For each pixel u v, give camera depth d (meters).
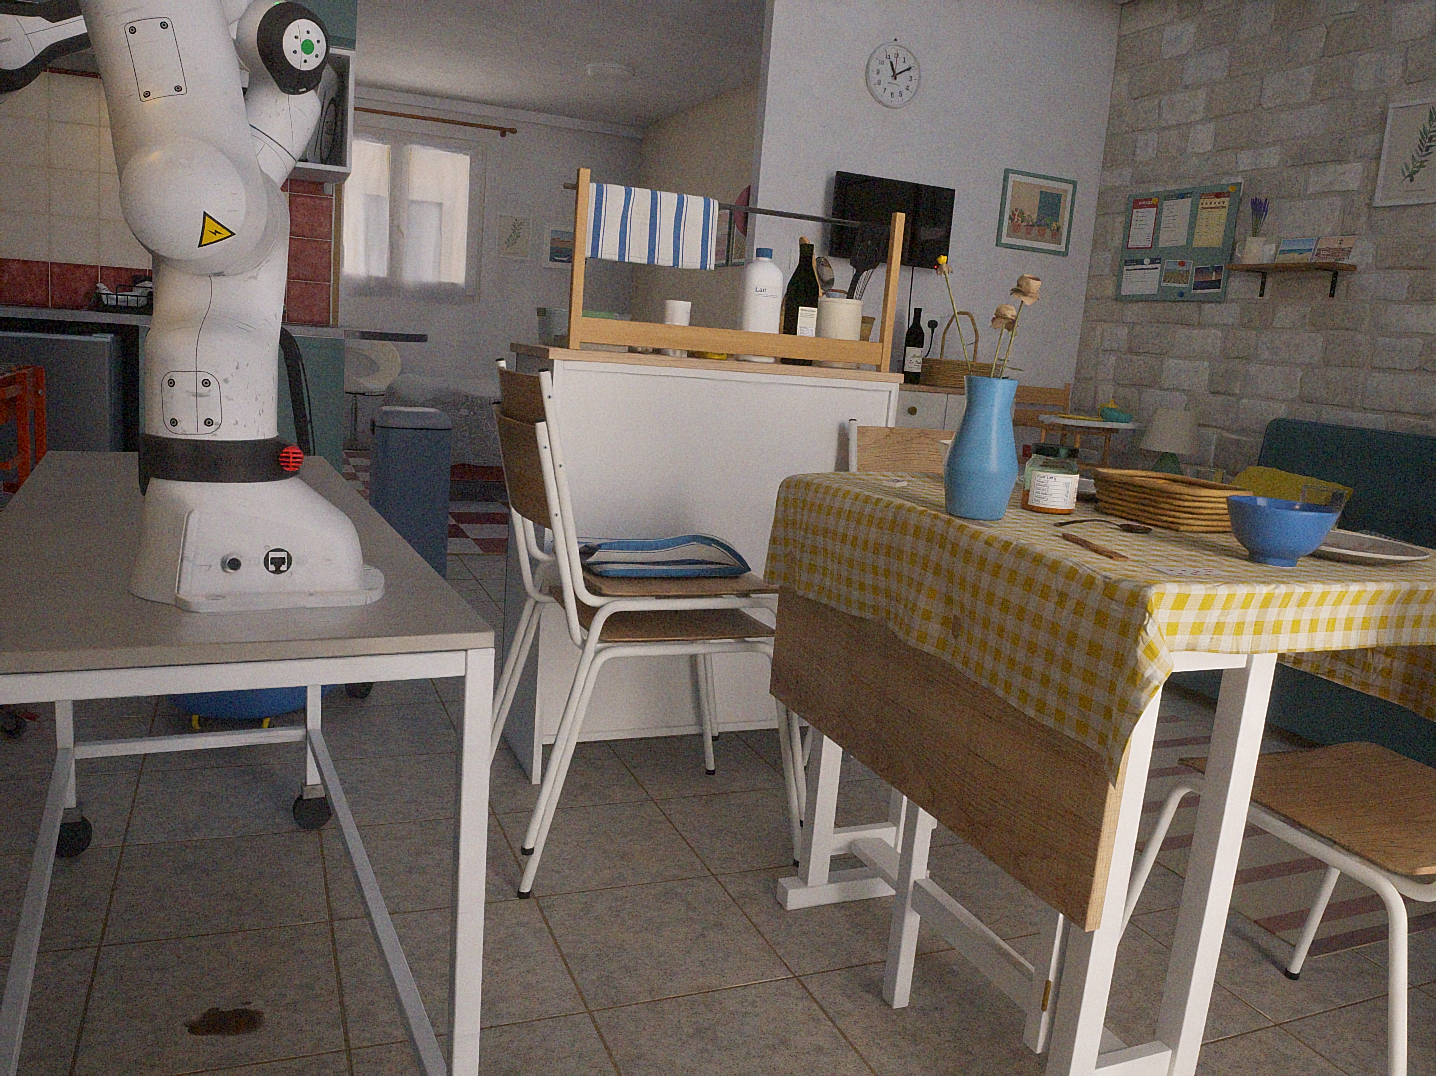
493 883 1.889
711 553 2.042
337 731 2.511
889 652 1.525
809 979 1.676
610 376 2.211
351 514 1.392
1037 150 4.638
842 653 1.646
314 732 1.971
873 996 1.644
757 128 4.207
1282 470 3.701
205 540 0.916
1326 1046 1.589
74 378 3.204
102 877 1.787
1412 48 3.438
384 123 7.817
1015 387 1.453
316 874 1.864
